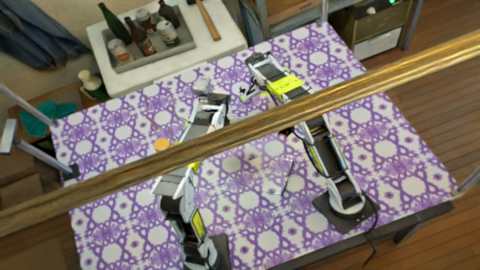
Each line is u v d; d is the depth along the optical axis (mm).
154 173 406
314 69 1500
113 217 1364
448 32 2541
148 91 1592
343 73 1469
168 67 1710
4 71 2101
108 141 1513
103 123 1557
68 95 2258
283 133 1388
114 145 1500
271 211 1276
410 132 1318
